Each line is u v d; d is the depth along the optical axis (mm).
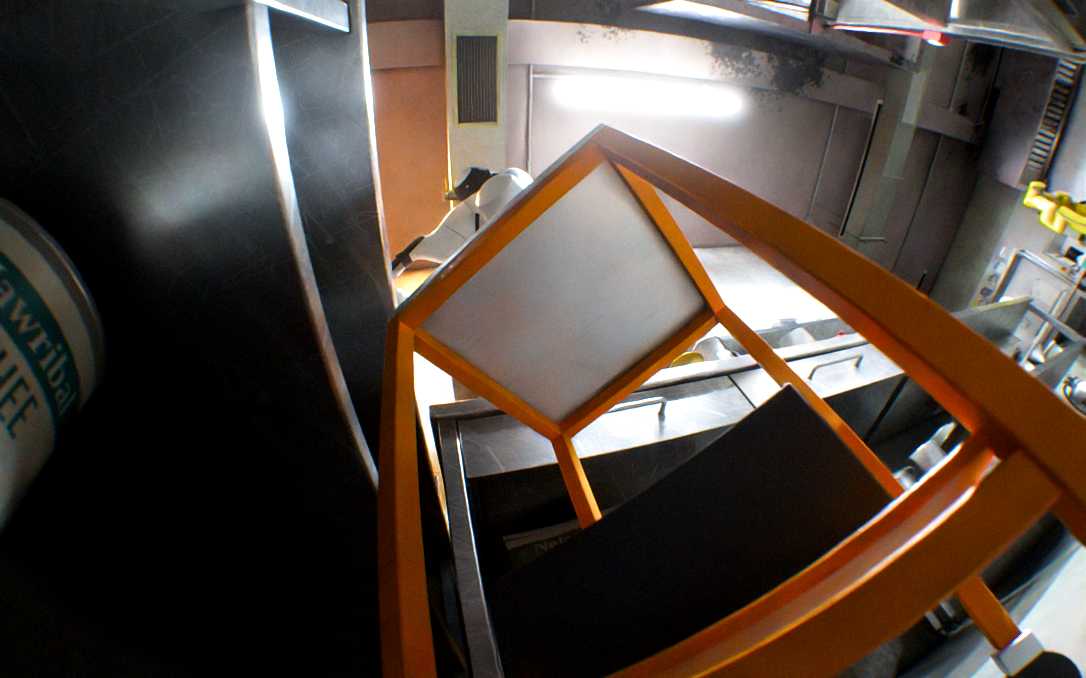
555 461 780
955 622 905
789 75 2455
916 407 1603
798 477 202
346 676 784
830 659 109
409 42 1884
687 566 212
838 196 3435
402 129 2319
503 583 279
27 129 154
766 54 2340
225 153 214
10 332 127
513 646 243
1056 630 313
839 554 137
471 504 789
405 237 2705
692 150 2862
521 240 537
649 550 232
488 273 551
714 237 3342
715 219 292
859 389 978
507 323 603
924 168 3523
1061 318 1878
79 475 302
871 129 2673
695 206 313
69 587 399
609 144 438
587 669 207
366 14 1897
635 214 557
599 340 665
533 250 550
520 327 612
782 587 144
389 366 467
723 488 226
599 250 575
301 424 344
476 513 1068
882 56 1875
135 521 358
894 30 1368
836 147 3128
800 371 1019
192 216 227
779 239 228
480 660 481
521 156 2606
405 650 223
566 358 668
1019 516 93
